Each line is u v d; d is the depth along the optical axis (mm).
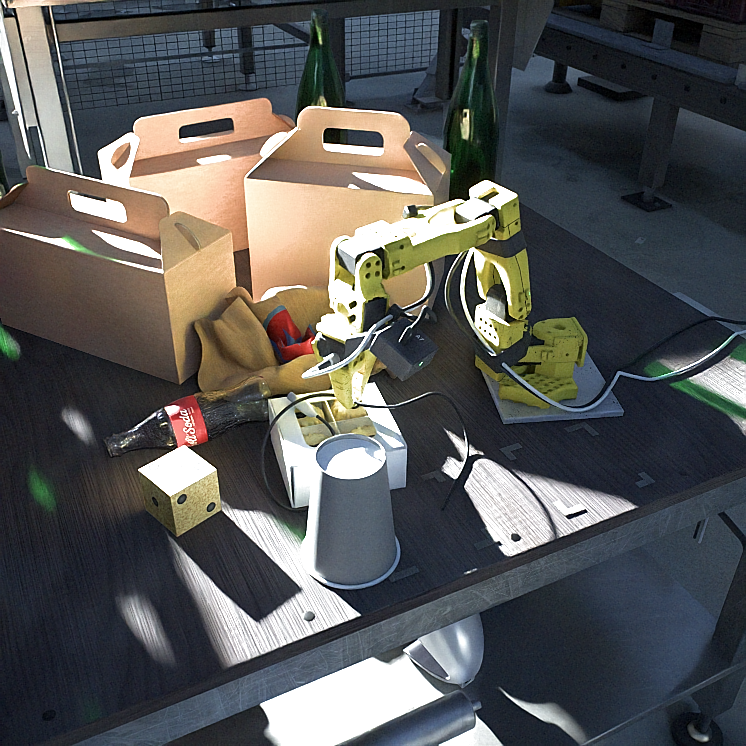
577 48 3227
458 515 795
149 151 1177
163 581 722
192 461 778
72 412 923
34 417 914
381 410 844
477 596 764
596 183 3296
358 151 1122
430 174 1026
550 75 4672
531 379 942
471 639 1085
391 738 997
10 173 3303
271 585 720
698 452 879
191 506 764
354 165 1073
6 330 1066
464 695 1047
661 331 1086
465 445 883
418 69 4299
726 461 867
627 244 2827
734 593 1126
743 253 2780
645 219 3006
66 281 972
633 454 875
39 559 741
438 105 4116
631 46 2999
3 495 810
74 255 942
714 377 998
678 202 3143
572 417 921
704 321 1104
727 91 2652
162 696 630
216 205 1210
